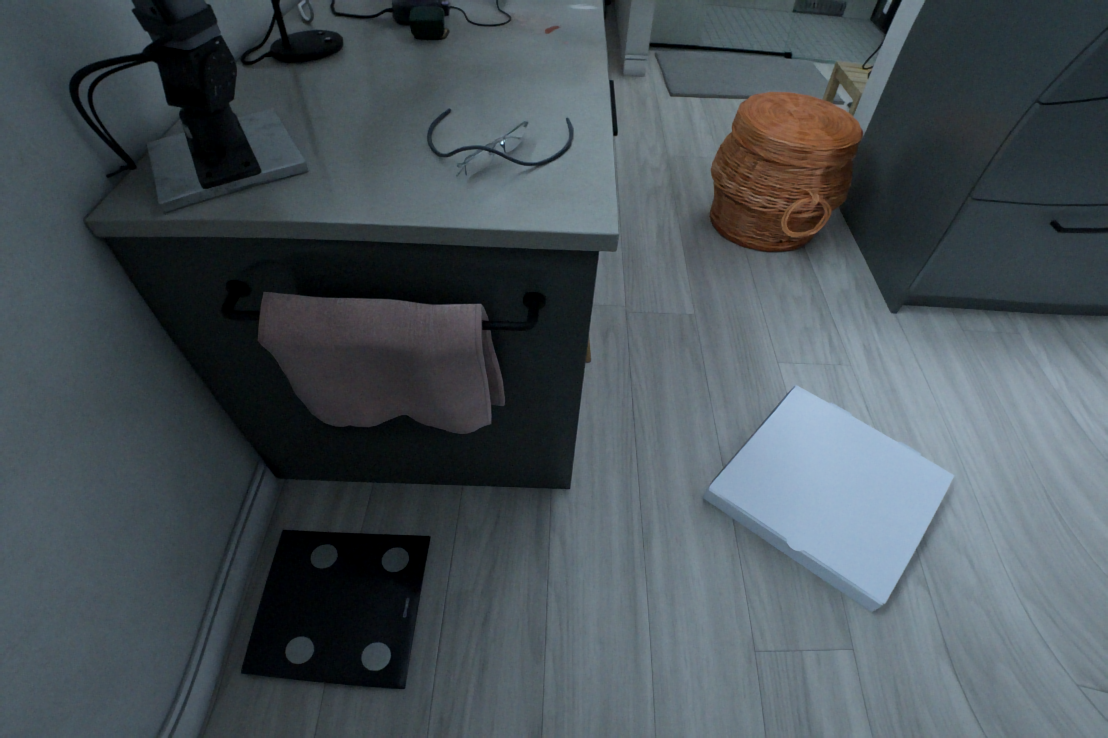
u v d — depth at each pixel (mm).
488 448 1134
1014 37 1210
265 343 739
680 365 1522
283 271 761
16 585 625
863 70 1983
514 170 764
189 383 941
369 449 1150
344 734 953
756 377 1502
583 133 832
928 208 1494
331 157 774
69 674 701
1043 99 1125
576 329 837
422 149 792
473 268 746
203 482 989
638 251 1828
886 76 1686
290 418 1063
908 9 1569
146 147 788
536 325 833
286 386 979
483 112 865
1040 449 1372
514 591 1129
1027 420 1430
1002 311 1699
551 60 996
